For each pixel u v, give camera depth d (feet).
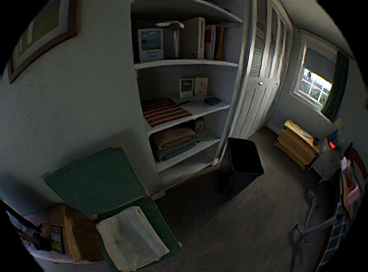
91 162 1.053
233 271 1.490
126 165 1.367
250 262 1.590
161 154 2.635
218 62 1.707
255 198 3.265
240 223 2.683
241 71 2.147
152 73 2.424
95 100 1.054
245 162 3.473
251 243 2.092
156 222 1.648
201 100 2.798
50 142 0.846
